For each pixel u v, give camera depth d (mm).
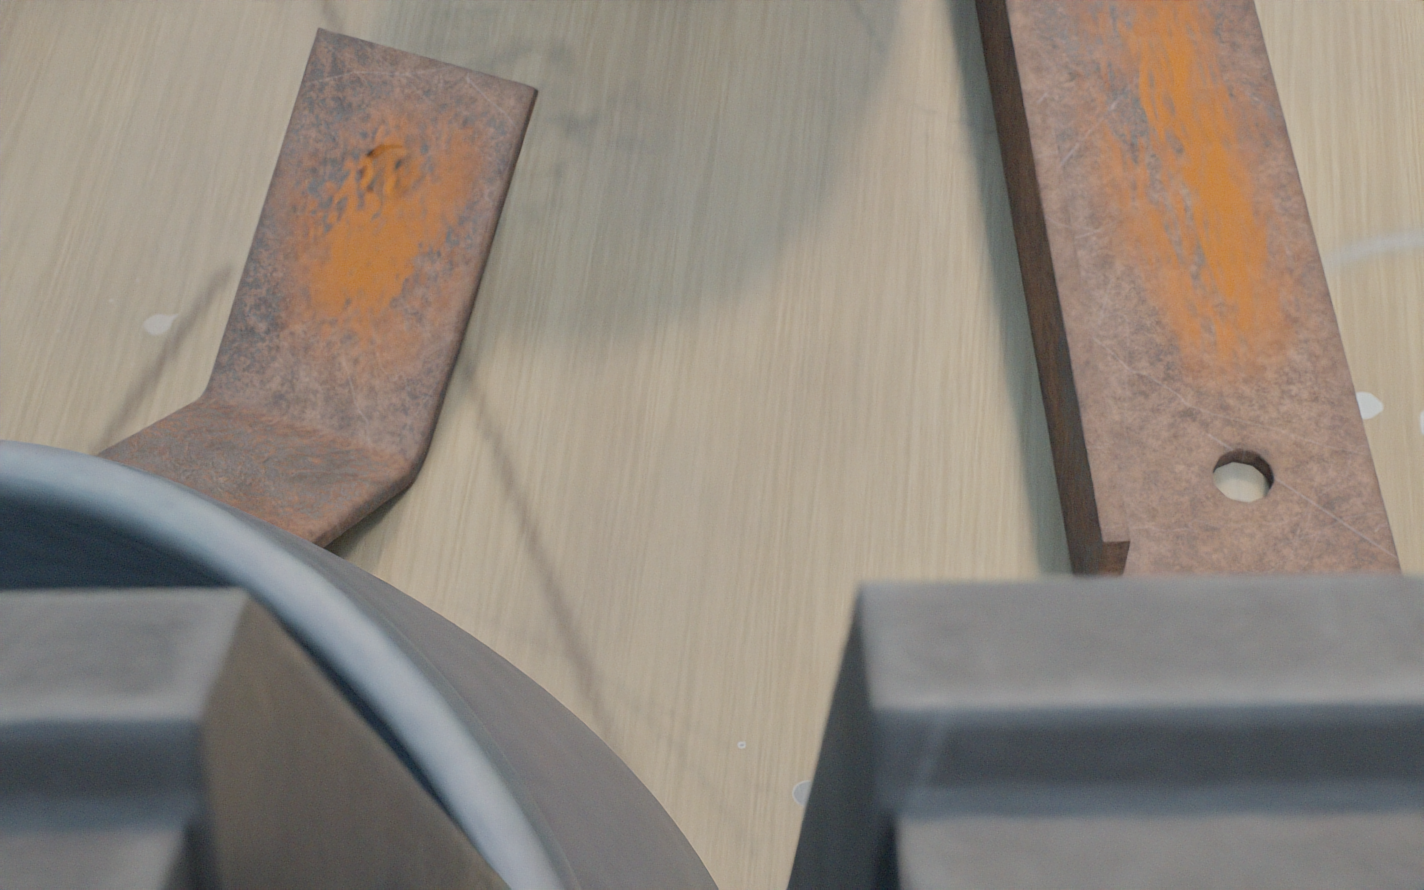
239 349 387
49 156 424
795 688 359
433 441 387
